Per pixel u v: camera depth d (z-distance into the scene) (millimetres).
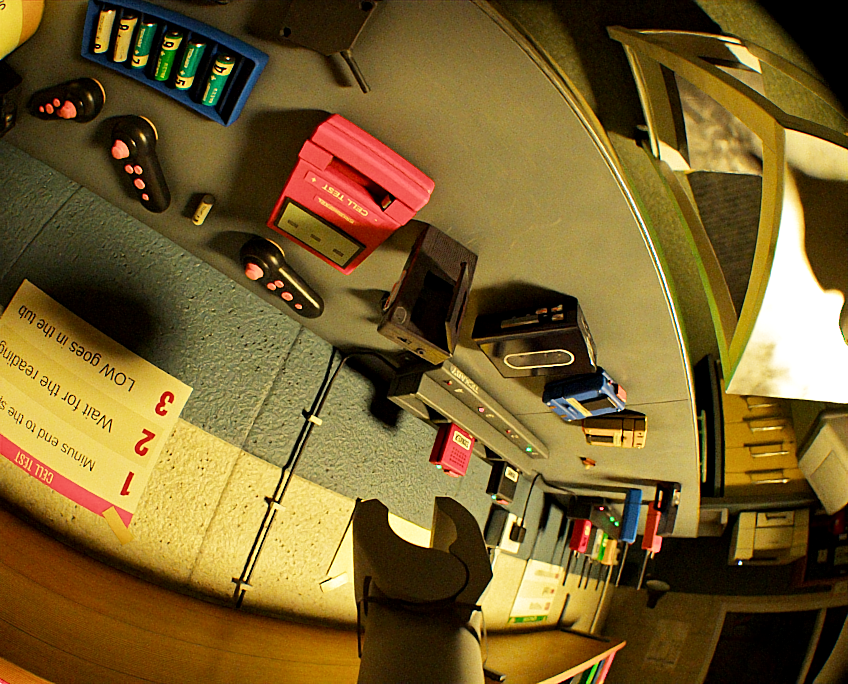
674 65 156
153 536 370
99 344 350
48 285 308
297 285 386
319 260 365
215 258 423
